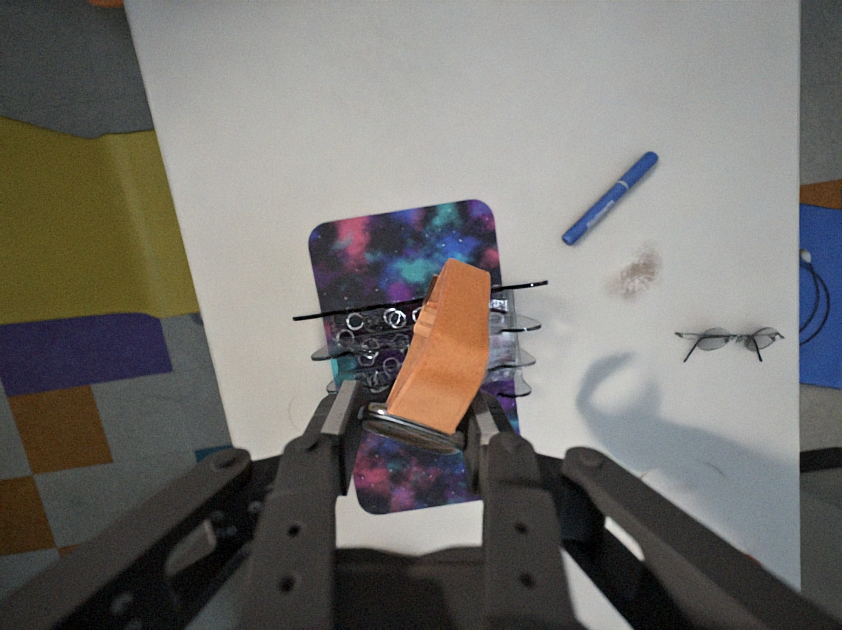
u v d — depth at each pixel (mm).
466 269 112
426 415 99
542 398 428
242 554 79
